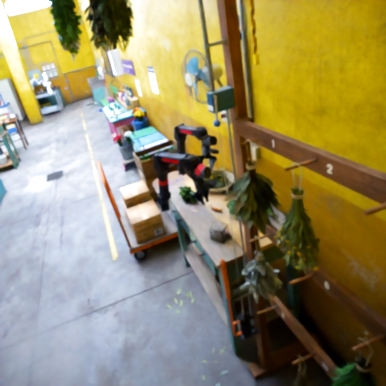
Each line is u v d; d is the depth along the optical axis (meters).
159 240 2.402
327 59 0.976
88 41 10.300
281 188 1.476
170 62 2.546
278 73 1.234
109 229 2.984
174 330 1.817
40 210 3.722
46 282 2.488
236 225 1.516
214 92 0.907
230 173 1.940
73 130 7.060
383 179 0.490
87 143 5.840
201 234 1.520
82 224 3.192
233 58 0.879
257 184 0.816
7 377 1.799
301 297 1.613
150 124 4.241
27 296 2.389
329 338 1.473
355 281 1.169
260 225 0.856
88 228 3.093
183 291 2.069
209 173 1.382
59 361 1.812
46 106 10.276
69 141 6.281
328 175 0.608
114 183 3.925
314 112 1.104
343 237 1.157
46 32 9.865
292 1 1.044
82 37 10.207
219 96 0.911
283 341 1.606
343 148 1.024
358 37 0.851
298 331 0.951
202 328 1.785
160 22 2.473
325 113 1.054
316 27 0.979
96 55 9.101
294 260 0.681
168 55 2.540
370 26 0.809
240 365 1.549
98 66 9.338
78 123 7.597
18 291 2.468
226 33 0.856
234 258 1.318
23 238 3.212
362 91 0.890
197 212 1.704
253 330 1.373
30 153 6.170
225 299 1.441
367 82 0.866
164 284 2.168
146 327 1.882
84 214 3.376
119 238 2.810
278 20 1.139
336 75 0.961
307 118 1.150
